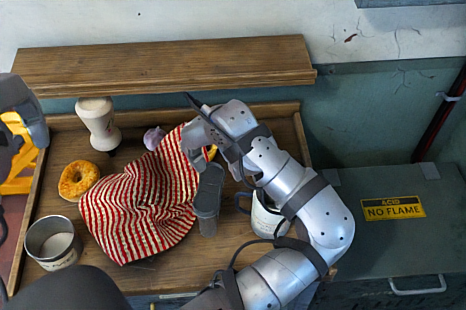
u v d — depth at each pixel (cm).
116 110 99.4
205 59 81.5
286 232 85.3
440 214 104.6
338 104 104.5
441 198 107.3
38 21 79.4
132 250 78.0
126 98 97.1
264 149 54.0
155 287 79.3
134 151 98.5
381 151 122.0
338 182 110.0
